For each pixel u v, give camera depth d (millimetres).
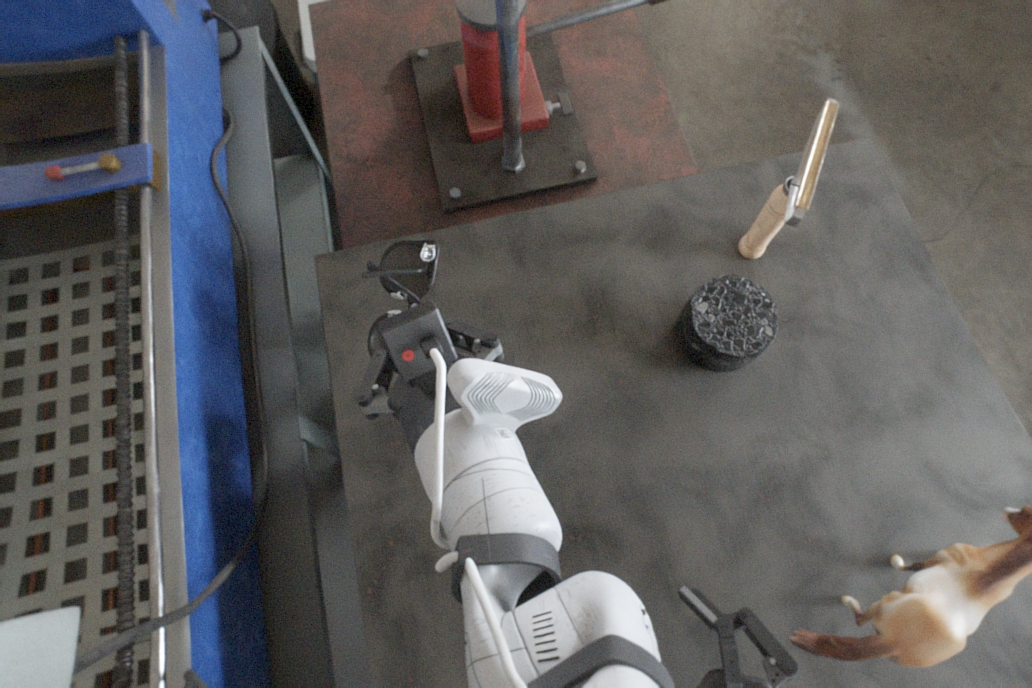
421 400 448
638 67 1091
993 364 1530
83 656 439
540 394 428
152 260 732
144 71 825
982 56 1861
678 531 651
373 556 648
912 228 770
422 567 643
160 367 708
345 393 709
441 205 1001
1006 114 1788
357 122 1060
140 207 752
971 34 1891
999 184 1709
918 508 653
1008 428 681
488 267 761
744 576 634
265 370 930
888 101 1815
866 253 759
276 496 866
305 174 1499
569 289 749
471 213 995
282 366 932
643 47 1106
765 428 687
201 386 769
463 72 1036
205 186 924
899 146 1759
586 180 998
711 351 660
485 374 400
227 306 910
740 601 626
